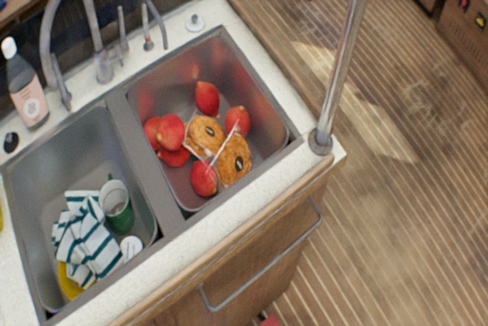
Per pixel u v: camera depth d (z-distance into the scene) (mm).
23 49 1868
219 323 1201
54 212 955
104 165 1025
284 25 2369
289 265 1301
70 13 2375
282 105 927
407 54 2341
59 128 870
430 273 1697
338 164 870
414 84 2227
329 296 1645
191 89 1092
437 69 2307
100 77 923
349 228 1792
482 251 1749
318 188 966
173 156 983
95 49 872
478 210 1857
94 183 1000
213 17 1053
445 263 1720
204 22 1043
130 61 971
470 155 2018
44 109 850
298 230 1090
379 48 2340
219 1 1085
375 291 1657
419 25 2490
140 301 682
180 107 1106
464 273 1695
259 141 1045
